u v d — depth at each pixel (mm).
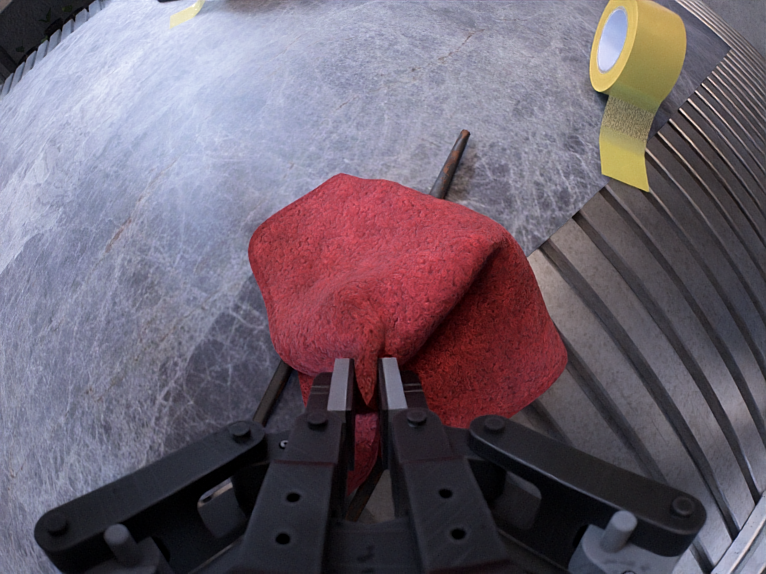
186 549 51
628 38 150
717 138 203
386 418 88
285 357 141
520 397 146
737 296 160
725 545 107
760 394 137
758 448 125
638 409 147
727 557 99
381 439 97
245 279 177
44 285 184
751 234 173
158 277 180
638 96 174
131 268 183
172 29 270
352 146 200
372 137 202
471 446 74
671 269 172
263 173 198
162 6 297
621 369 154
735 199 186
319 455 67
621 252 174
